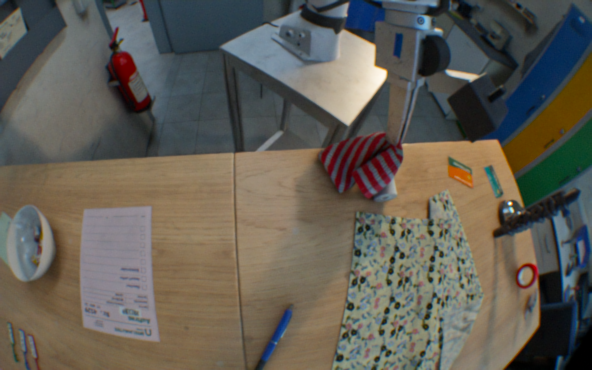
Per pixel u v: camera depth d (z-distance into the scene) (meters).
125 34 2.448
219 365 0.195
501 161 0.378
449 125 1.775
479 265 0.252
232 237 0.292
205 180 0.334
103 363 0.161
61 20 0.496
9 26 0.250
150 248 0.273
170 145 1.525
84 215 0.285
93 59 0.811
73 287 0.218
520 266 0.229
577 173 0.380
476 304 0.202
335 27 0.503
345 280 0.263
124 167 0.337
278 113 1.707
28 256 0.207
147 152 1.487
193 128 1.608
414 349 0.186
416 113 1.813
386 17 0.176
